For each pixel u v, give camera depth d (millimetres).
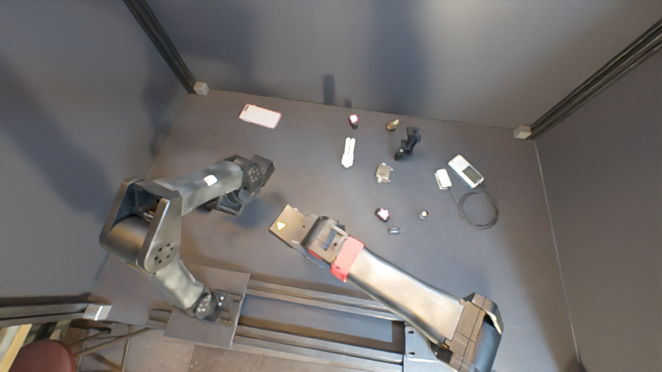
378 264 332
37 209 561
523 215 828
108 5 651
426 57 741
